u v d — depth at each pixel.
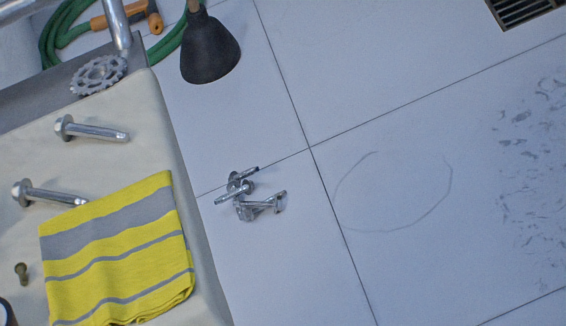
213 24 3.583
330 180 3.203
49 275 1.721
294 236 3.110
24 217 1.848
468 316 2.810
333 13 3.639
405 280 2.925
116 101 1.967
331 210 3.134
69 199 1.824
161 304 1.648
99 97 1.985
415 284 2.909
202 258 1.707
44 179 1.892
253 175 3.291
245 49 3.641
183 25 3.771
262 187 3.253
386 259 2.982
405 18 3.537
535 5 3.433
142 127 1.904
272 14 3.713
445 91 3.301
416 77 3.366
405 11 3.557
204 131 3.456
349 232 3.070
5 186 1.905
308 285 2.995
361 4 3.631
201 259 1.703
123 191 1.799
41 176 1.898
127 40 2.051
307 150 3.297
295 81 3.489
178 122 3.510
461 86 3.297
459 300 2.845
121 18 2.058
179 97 3.580
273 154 3.322
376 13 3.586
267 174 3.279
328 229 3.095
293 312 2.954
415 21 3.517
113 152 1.889
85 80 2.015
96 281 1.694
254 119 3.433
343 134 3.300
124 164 1.865
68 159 1.907
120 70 2.007
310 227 3.116
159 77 3.664
